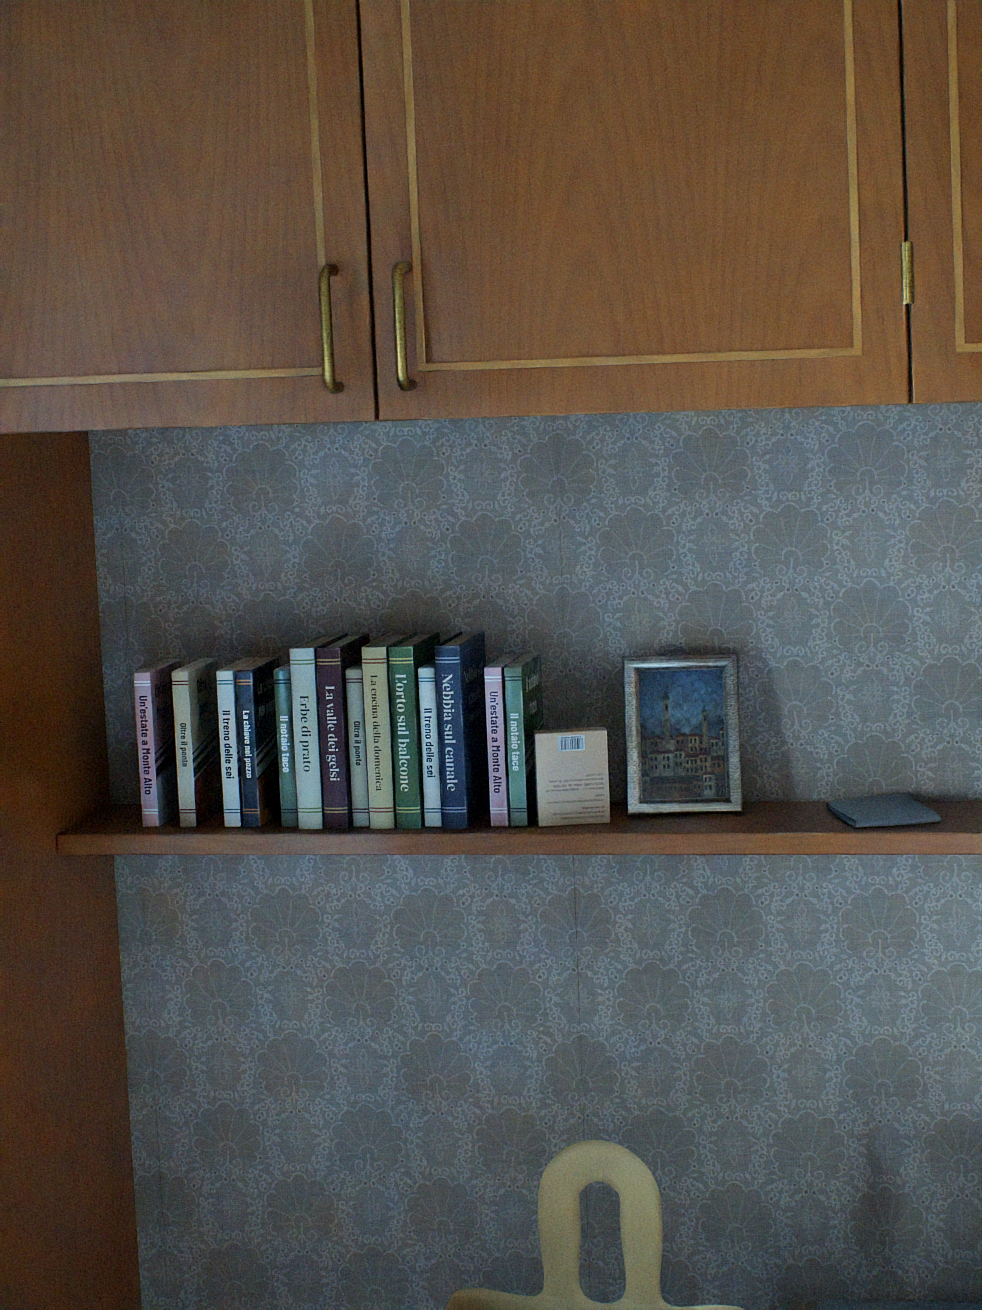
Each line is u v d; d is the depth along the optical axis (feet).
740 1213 11.446
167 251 9.373
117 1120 11.746
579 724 11.323
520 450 11.230
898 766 11.087
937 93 8.809
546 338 9.155
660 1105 11.456
